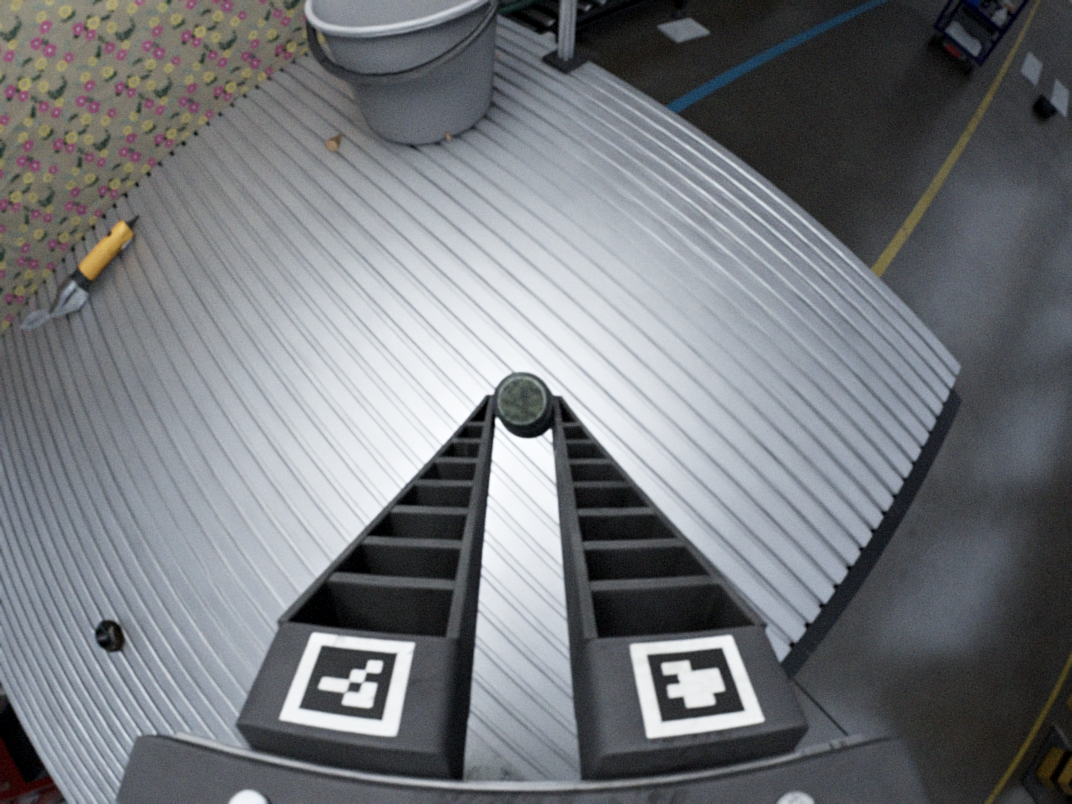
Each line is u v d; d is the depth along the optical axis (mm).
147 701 471
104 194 677
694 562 99
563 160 707
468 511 115
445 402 597
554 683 506
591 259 658
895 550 1410
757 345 622
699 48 2104
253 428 585
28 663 468
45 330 639
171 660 492
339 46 522
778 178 1844
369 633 77
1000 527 1416
